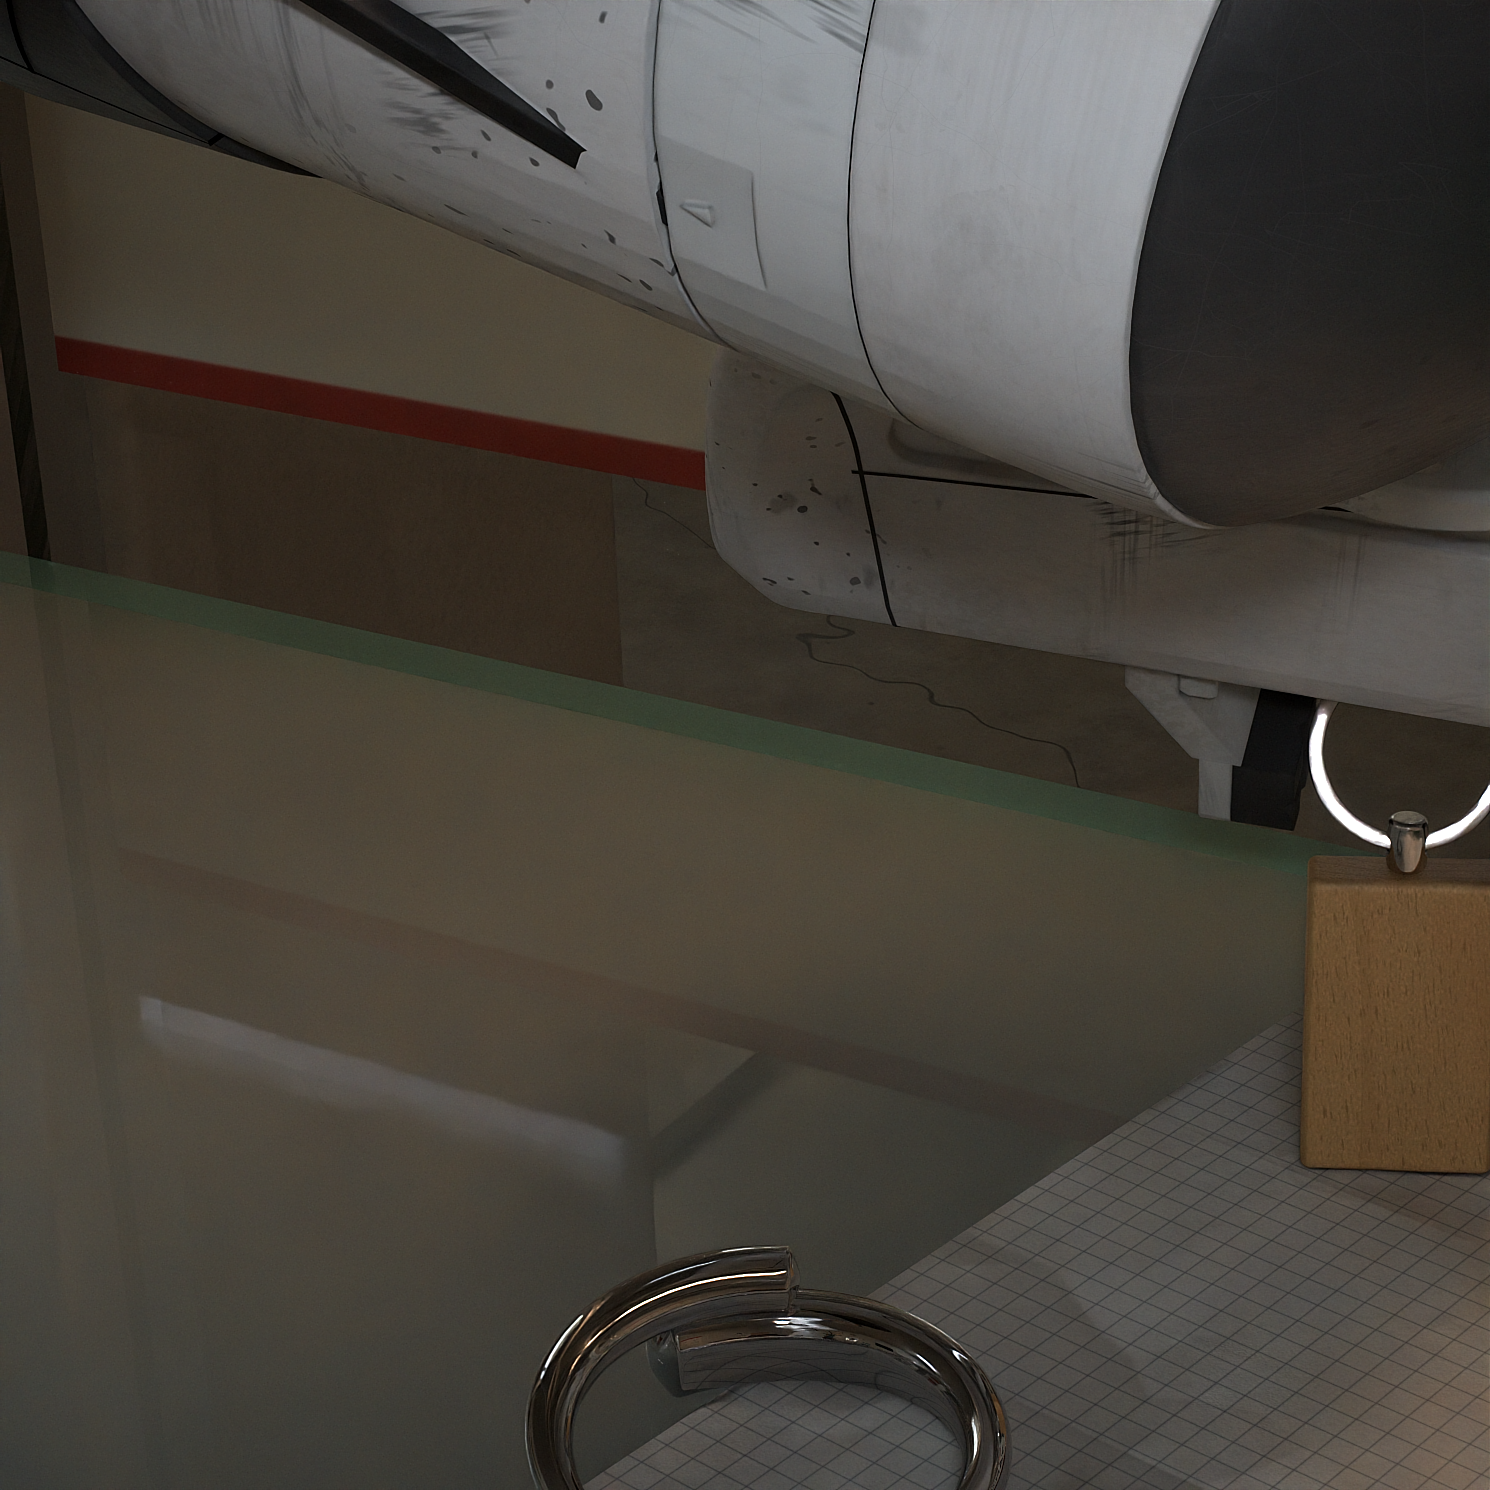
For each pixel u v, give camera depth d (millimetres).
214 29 317
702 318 315
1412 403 291
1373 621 486
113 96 340
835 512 500
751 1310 501
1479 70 268
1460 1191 551
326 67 311
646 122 292
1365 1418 499
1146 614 499
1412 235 274
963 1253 541
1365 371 284
